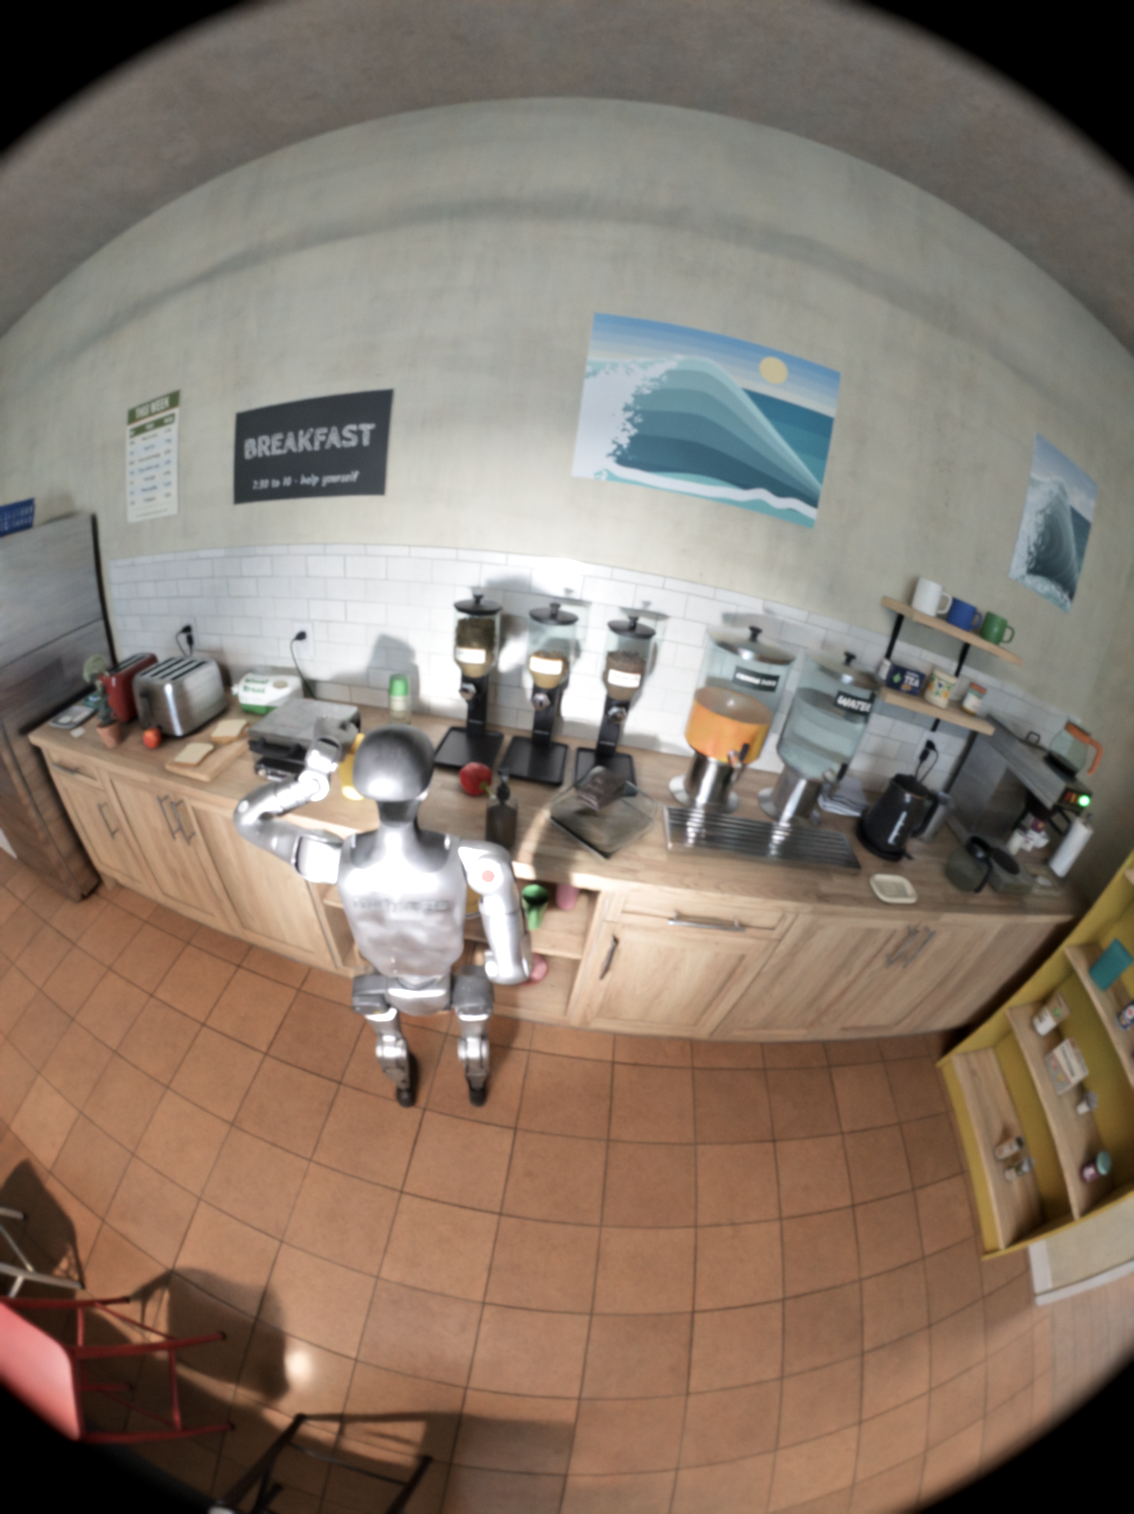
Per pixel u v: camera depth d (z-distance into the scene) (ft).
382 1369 1.493
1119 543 2.509
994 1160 2.685
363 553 4.194
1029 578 3.216
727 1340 1.903
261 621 4.674
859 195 1.452
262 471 3.768
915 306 2.090
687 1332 2.046
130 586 4.514
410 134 1.511
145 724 3.955
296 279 2.573
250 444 3.598
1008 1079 3.585
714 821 3.970
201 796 3.433
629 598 4.186
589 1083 4.528
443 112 1.323
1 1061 2.271
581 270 2.590
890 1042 4.888
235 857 4.033
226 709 4.641
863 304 2.268
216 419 3.427
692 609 4.159
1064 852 3.557
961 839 4.097
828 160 1.251
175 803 3.746
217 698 4.386
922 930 3.462
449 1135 3.811
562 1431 1.100
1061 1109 2.178
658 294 2.653
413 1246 2.712
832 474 3.300
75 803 4.249
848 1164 3.474
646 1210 3.262
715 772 3.964
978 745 3.999
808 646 4.160
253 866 4.050
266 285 2.565
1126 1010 1.869
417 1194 3.195
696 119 1.258
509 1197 3.317
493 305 2.846
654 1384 1.553
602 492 3.744
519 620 4.422
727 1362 1.674
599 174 1.903
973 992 4.019
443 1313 2.155
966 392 2.436
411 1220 2.944
